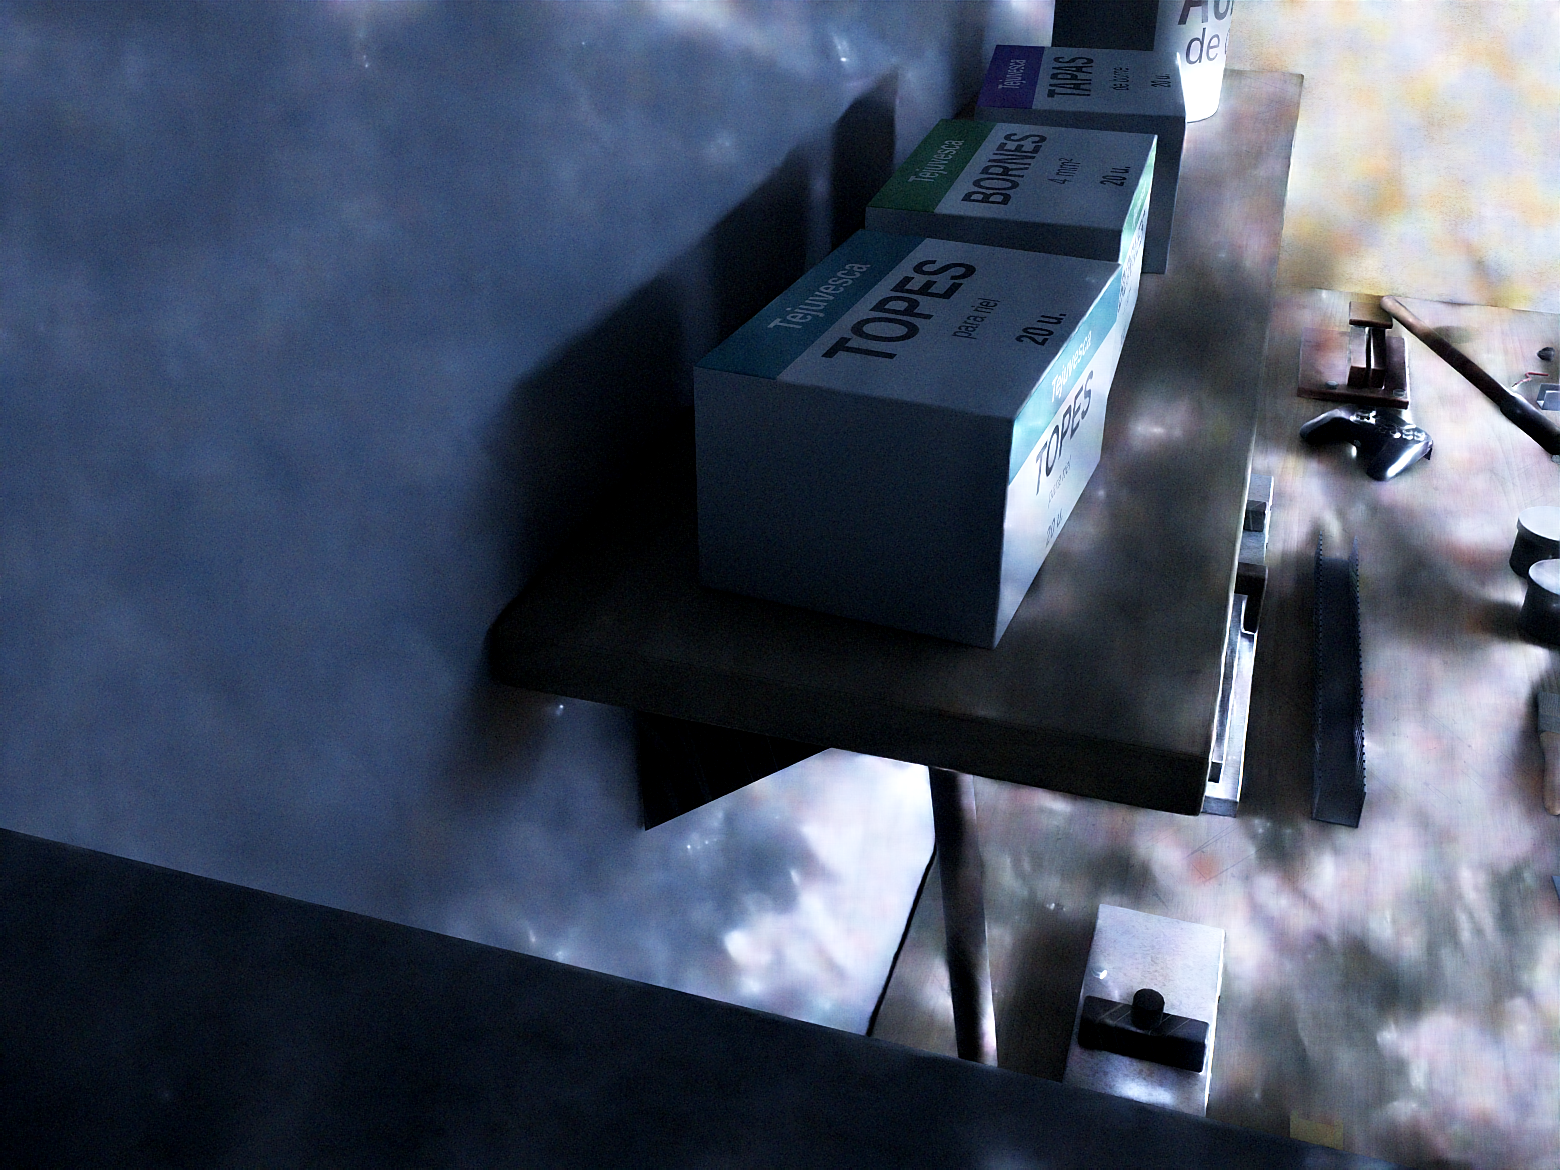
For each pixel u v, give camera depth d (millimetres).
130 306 277
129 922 146
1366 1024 1175
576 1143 124
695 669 420
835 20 669
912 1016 1180
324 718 362
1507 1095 1117
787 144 632
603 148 460
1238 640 1558
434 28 360
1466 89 3638
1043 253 500
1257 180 820
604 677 432
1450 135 3697
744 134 579
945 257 496
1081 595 452
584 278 462
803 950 910
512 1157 123
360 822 386
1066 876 1318
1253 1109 1105
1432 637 1646
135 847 303
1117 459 530
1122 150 607
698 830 666
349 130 334
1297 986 1209
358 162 339
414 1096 128
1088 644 429
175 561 301
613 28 454
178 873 153
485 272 403
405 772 404
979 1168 123
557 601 448
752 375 414
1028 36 1154
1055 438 445
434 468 393
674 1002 138
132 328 279
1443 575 1759
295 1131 125
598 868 555
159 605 298
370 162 343
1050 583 458
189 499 302
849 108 713
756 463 426
